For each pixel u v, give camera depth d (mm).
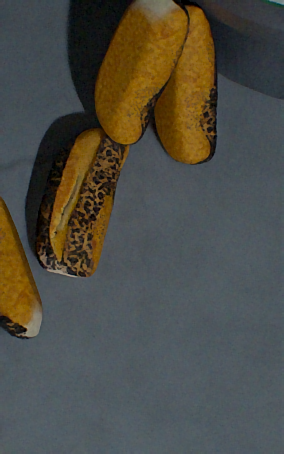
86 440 850
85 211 887
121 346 879
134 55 869
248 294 889
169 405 856
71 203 889
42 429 856
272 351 867
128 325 886
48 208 893
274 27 862
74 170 901
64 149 914
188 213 922
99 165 904
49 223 886
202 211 922
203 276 898
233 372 863
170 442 844
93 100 974
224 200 924
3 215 880
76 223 884
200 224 917
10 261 858
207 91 905
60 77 986
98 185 898
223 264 901
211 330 878
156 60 862
